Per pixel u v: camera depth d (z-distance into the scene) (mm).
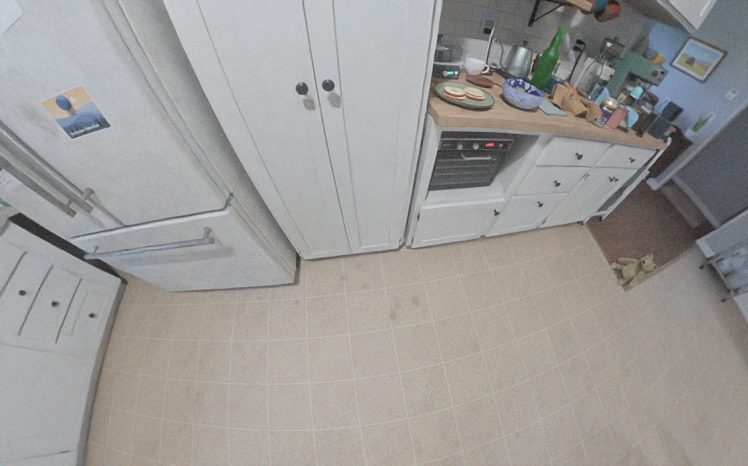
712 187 1576
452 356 970
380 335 1031
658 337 902
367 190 793
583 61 856
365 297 1146
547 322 1049
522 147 798
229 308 1055
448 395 860
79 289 665
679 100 1343
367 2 316
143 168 355
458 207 950
